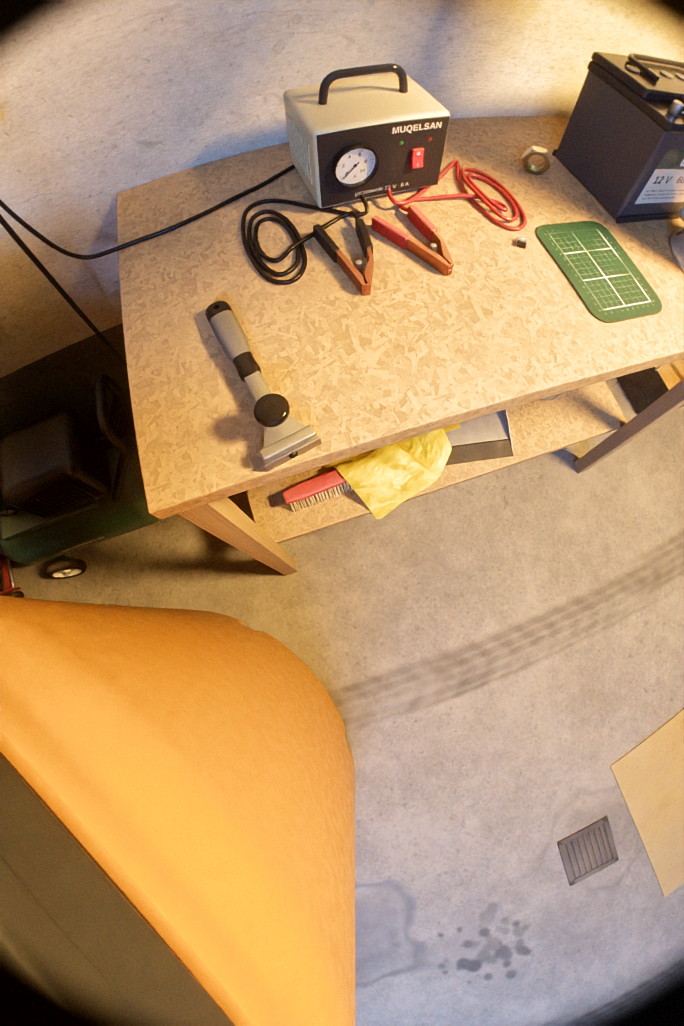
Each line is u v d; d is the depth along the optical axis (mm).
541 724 1089
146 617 665
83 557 1223
